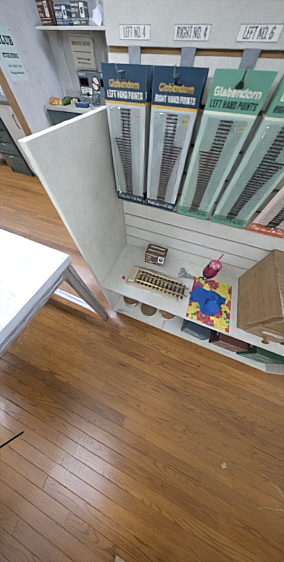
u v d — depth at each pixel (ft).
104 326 4.000
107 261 2.459
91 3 4.184
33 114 5.326
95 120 1.255
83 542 2.261
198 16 0.904
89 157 1.329
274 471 2.668
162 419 3.019
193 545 2.261
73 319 4.090
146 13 0.958
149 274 2.609
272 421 3.026
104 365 3.514
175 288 2.464
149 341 3.813
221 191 1.639
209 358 3.623
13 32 4.236
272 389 3.310
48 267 1.572
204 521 2.376
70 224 1.383
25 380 3.336
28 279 1.489
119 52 1.142
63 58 5.210
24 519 2.363
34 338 3.813
